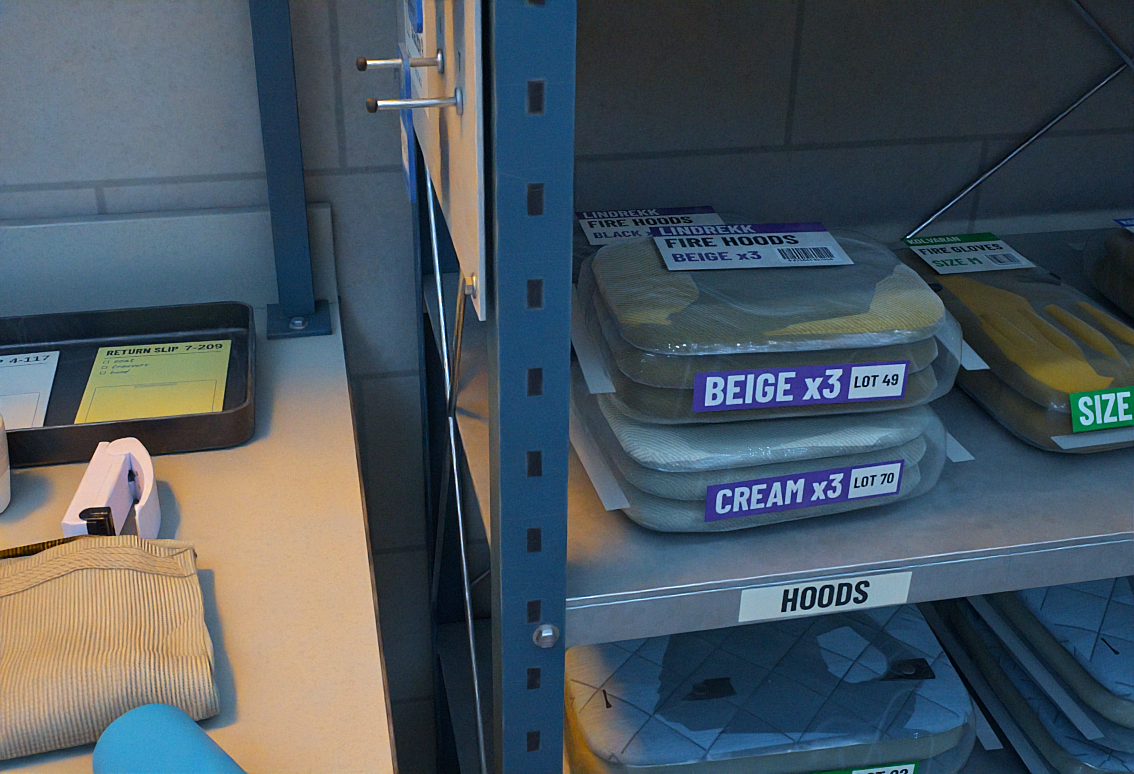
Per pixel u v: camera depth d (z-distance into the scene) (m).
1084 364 0.878
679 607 0.755
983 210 1.253
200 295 1.100
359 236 1.129
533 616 0.729
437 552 1.162
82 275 1.070
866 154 1.197
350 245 1.131
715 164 1.169
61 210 1.063
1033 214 1.267
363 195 1.112
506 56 0.575
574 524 0.801
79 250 1.060
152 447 0.895
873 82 1.164
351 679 0.701
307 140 1.079
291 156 1.027
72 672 0.640
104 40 1.008
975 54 1.172
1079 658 1.061
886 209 1.229
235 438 0.907
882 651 1.047
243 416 0.905
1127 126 1.243
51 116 1.026
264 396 0.979
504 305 0.633
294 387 0.993
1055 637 1.089
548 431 0.673
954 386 0.972
